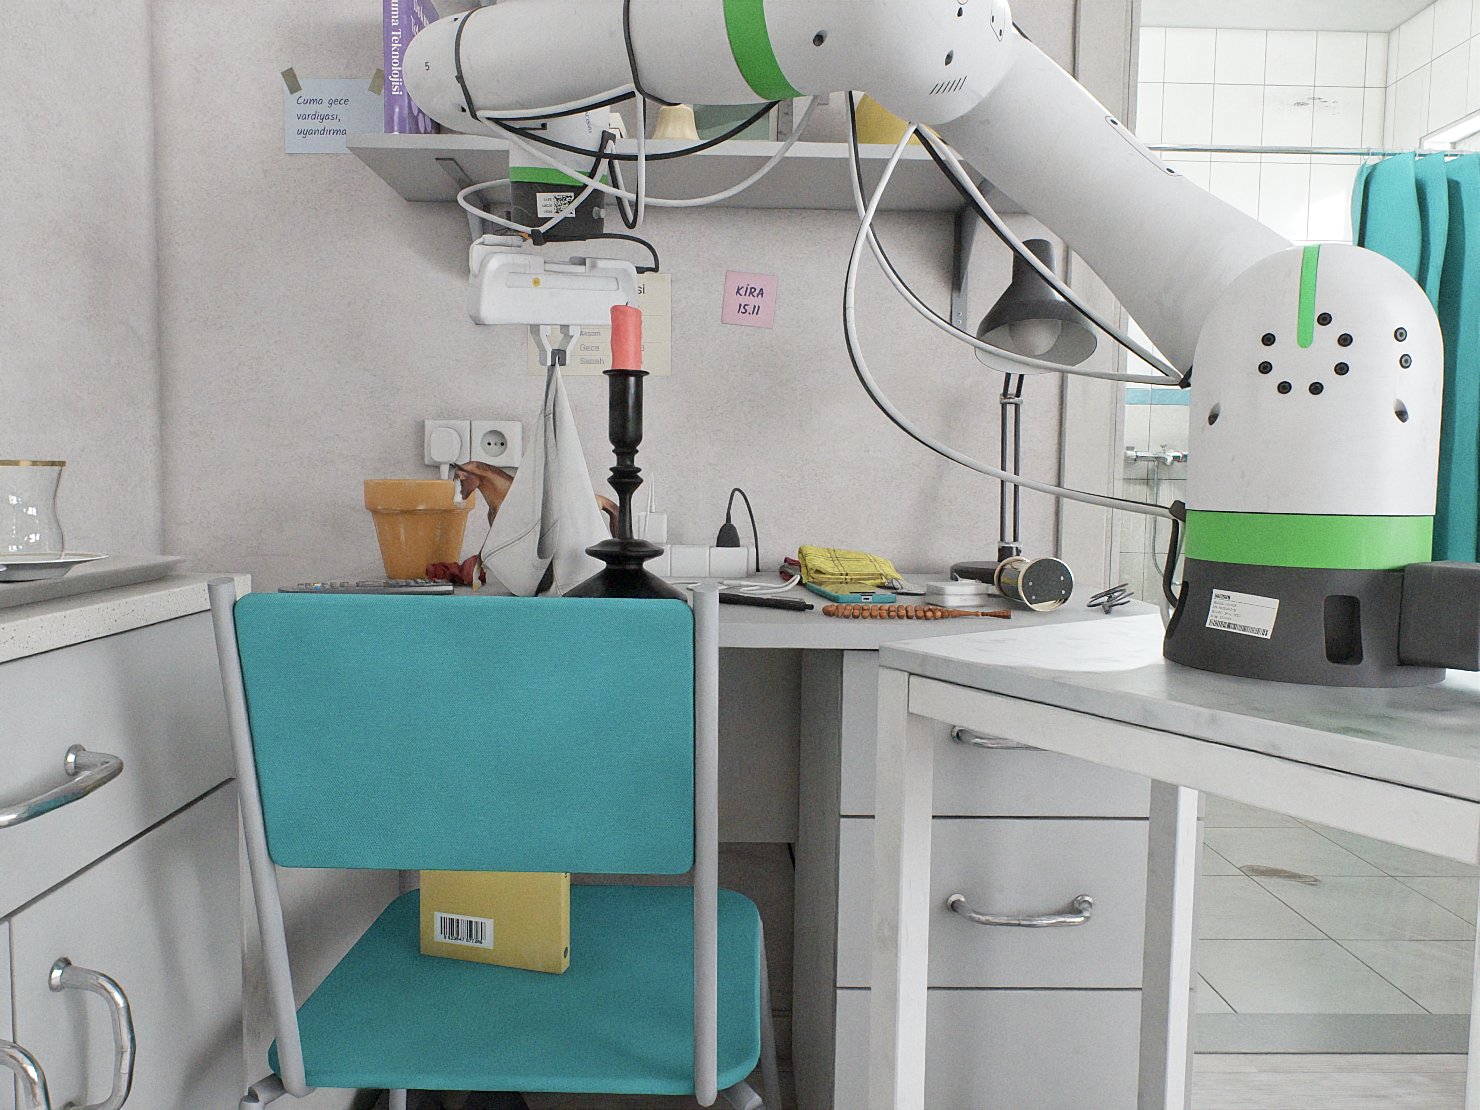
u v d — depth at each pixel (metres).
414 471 1.545
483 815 0.686
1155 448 4.270
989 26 0.799
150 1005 0.771
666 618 0.642
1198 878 1.049
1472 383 3.355
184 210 1.512
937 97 0.825
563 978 0.913
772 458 1.555
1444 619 0.563
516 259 1.104
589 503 1.150
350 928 1.355
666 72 0.840
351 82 1.503
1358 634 0.587
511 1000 0.873
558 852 0.694
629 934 1.002
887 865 0.714
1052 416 1.560
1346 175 4.210
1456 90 3.786
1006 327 1.273
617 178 1.081
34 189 1.243
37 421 1.254
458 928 0.942
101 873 0.707
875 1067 0.730
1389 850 2.565
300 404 1.535
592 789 0.679
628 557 1.041
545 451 1.164
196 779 0.835
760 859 1.598
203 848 0.848
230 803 0.895
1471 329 3.350
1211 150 3.392
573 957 0.953
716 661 0.654
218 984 0.877
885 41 0.744
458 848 0.694
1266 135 4.192
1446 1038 1.684
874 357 1.548
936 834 1.039
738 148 1.278
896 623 1.011
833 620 1.026
